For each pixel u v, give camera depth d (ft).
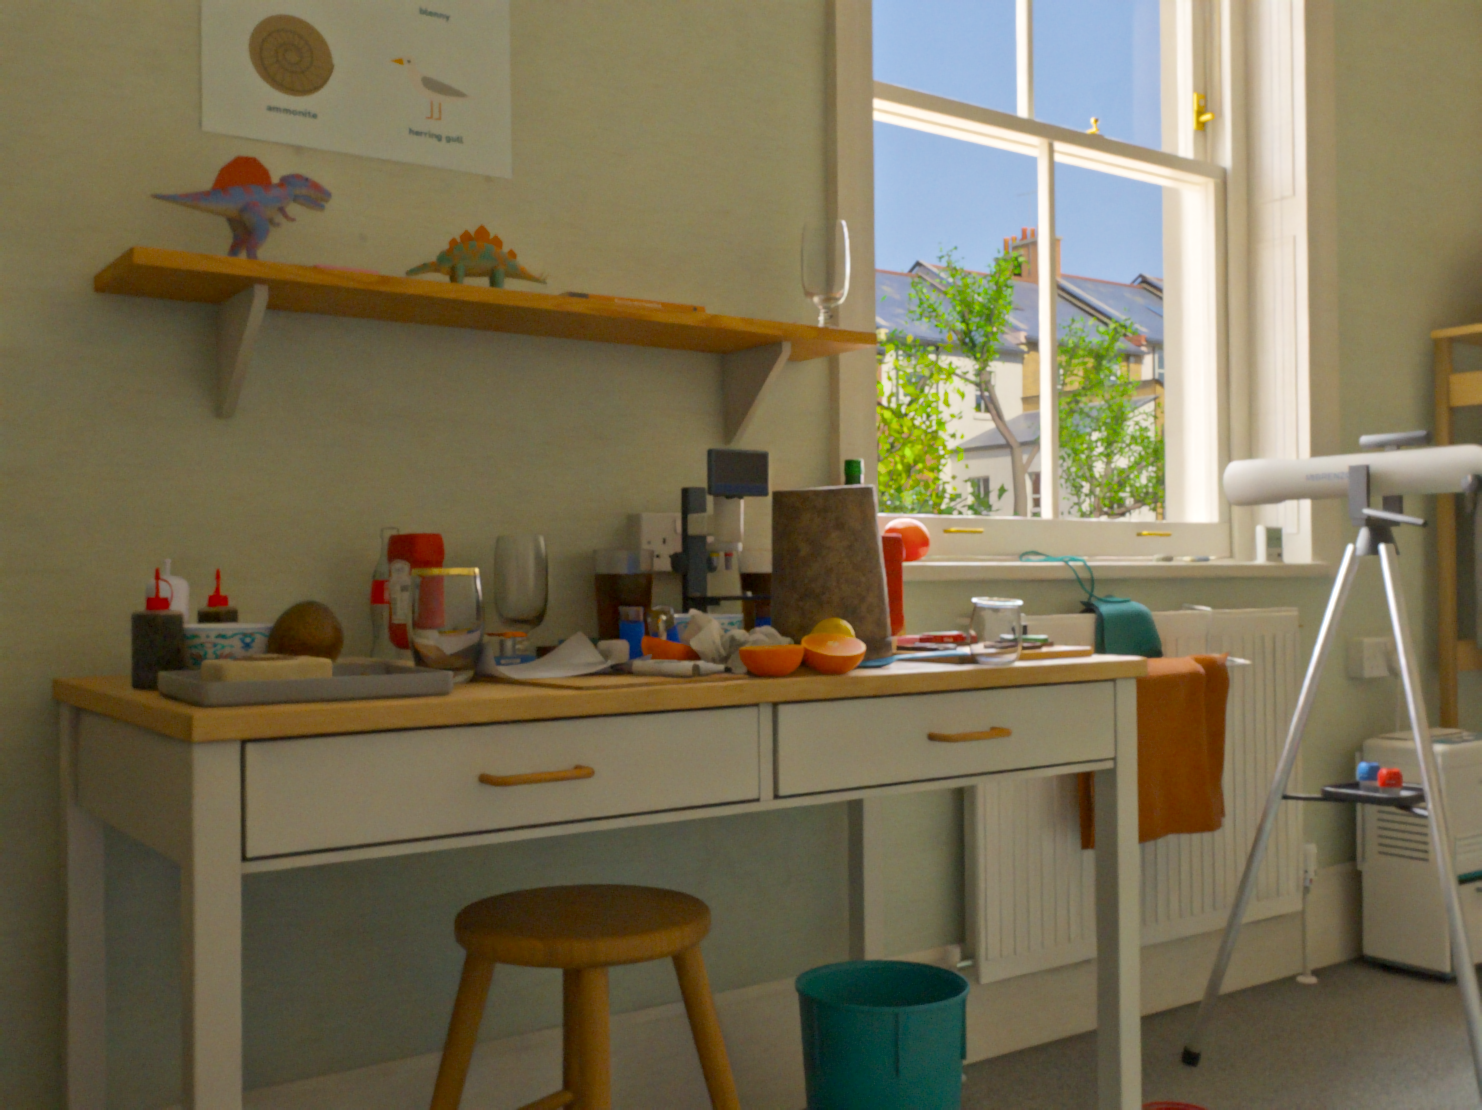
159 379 5.818
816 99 7.771
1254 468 8.259
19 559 5.516
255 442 6.033
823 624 5.551
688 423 7.268
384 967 6.315
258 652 5.052
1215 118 10.667
